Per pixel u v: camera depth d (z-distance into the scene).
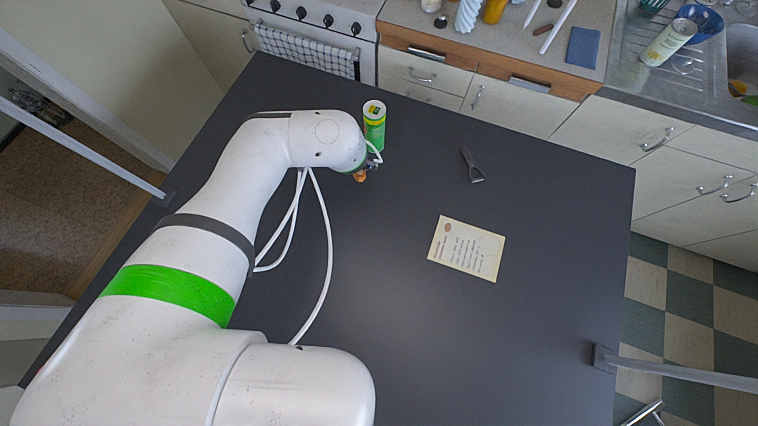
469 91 1.146
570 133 1.149
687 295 1.572
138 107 1.398
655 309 1.546
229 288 0.321
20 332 1.257
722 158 1.007
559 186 0.932
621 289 0.824
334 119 0.487
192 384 0.213
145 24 1.300
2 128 1.770
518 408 0.723
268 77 1.075
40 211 1.705
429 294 0.814
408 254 0.853
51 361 0.227
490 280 0.828
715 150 0.990
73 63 1.111
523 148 0.980
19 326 1.246
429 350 0.766
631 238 1.679
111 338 0.234
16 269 1.589
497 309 0.802
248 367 0.234
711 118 0.879
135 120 1.406
